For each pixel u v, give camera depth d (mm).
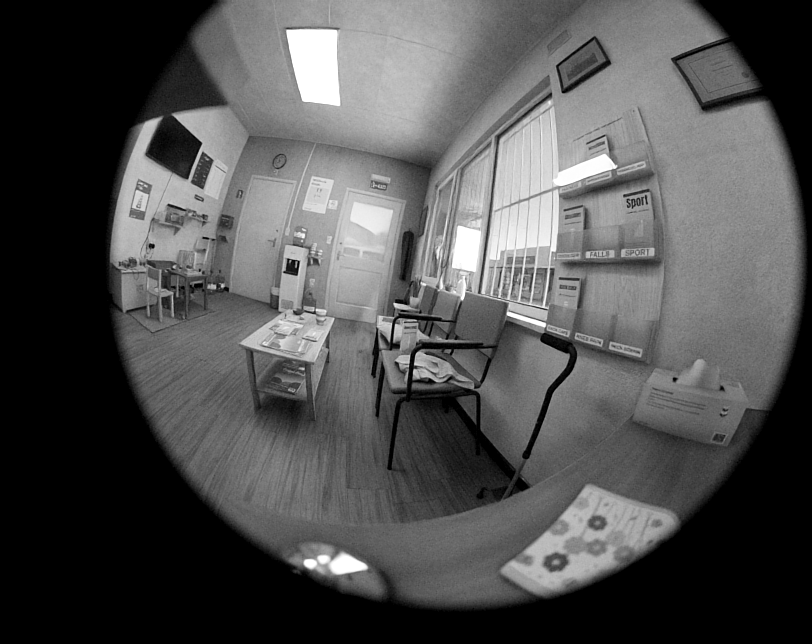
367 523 295
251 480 214
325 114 2169
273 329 971
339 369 1510
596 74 608
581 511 78
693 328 283
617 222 561
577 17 613
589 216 674
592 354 569
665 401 185
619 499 73
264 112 1813
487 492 557
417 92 1865
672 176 376
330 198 3012
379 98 1958
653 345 376
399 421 1055
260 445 424
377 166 3322
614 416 409
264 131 2279
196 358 602
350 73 1511
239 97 1304
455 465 741
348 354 1865
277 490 254
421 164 3607
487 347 846
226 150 1785
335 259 3043
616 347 454
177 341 547
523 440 699
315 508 270
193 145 971
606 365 508
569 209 741
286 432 606
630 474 107
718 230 244
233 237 2261
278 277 2635
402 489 528
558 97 867
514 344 952
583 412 516
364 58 1334
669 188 390
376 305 3291
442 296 1667
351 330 2628
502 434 829
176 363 393
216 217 2006
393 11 839
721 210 231
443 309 1560
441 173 2908
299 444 575
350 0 645
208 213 1766
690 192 323
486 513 102
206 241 1820
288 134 2519
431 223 3039
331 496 366
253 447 384
